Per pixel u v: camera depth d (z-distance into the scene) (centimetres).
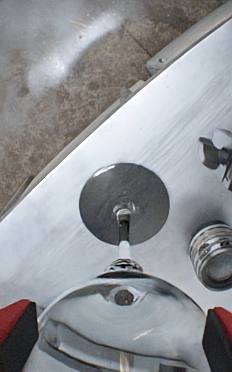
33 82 108.4
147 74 106.6
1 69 106.3
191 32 62.3
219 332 7.3
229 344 6.6
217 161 19.5
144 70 106.1
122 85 108.4
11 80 108.1
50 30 100.7
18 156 119.3
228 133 22.0
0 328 6.8
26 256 29.1
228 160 20.1
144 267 29.1
